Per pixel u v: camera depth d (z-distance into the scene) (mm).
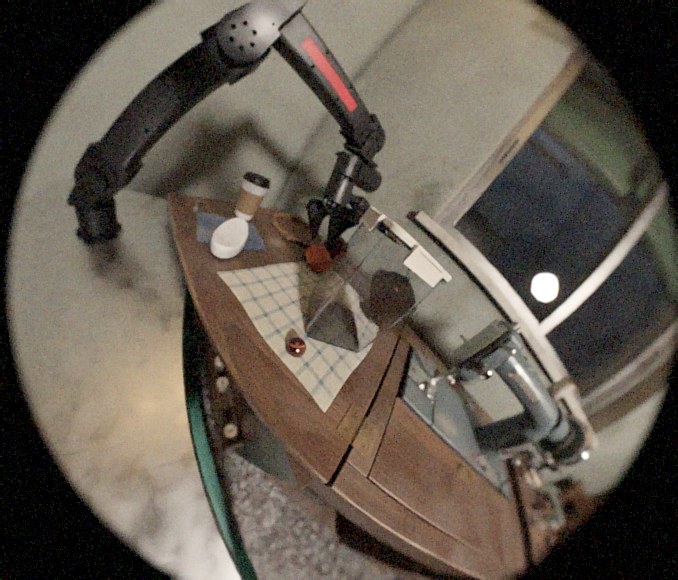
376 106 438
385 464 140
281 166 614
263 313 209
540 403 165
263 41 81
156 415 87
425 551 63
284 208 726
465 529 88
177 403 107
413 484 129
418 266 158
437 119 364
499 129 285
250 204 314
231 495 305
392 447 163
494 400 413
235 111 327
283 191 713
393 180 480
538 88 179
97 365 69
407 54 324
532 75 171
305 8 164
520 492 151
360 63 389
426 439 197
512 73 200
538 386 172
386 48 344
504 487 164
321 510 365
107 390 66
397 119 421
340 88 165
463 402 334
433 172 416
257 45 82
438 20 218
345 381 210
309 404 158
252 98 326
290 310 246
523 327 336
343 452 133
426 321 510
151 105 77
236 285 210
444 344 490
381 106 431
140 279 150
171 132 249
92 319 82
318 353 219
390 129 441
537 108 241
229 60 86
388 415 202
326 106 202
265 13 57
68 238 82
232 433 254
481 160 339
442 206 427
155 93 71
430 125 379
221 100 277
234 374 134
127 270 140
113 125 63
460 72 275
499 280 448
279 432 119
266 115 399
